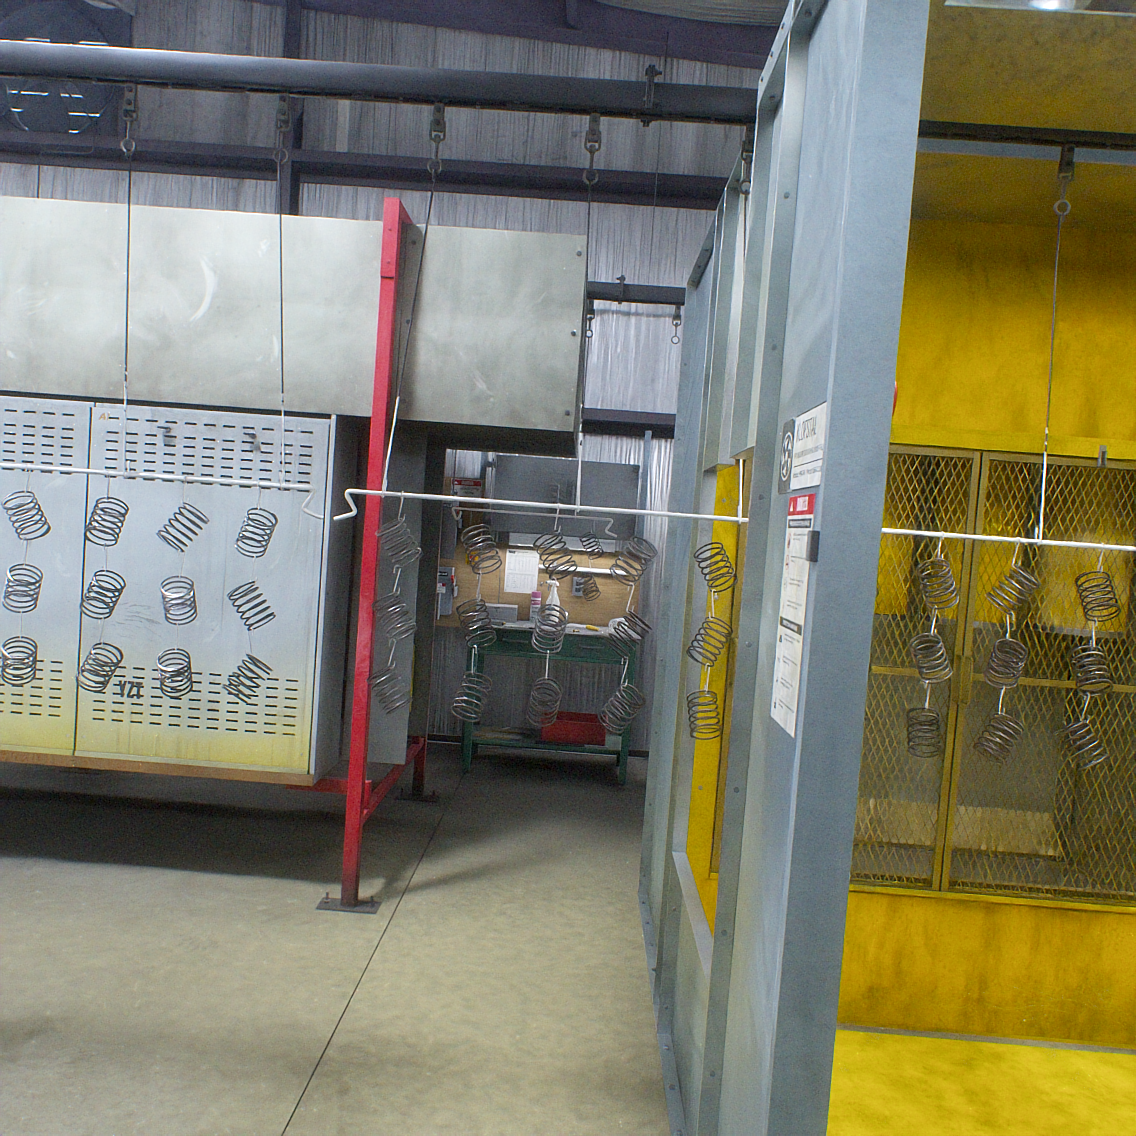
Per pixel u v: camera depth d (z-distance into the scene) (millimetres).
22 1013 2630
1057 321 2788
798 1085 1327
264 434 3466
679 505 3720
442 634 6166
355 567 3885
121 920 3250
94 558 3505
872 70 1257
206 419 3469
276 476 3472
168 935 3164
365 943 3214
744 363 2184
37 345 3492
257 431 3466
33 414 3484
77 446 3486
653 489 6086
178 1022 2643
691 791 2885
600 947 3318
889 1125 2409
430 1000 2866
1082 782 3608
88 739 3539
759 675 1842
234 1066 2456
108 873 3644
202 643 3510
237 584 3496
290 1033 2629
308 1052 2544
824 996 1319
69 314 3484
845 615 1293
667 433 6060
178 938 3148
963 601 2816
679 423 3721
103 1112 2235
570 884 3884
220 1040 2570
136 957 2997
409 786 5121
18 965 2892
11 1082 2321
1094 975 2879
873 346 1275
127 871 3677
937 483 3256
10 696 3538
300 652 3502
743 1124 1679
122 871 3674
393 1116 2300
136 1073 2395
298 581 3489
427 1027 2713
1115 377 2792
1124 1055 2843
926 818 3694
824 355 1508
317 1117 2275
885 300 1271
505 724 6188
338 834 4277
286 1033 2628
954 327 2796
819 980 1319
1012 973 2885
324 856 3992
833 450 1283
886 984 2897
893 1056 2740
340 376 3469
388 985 2938
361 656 3429
